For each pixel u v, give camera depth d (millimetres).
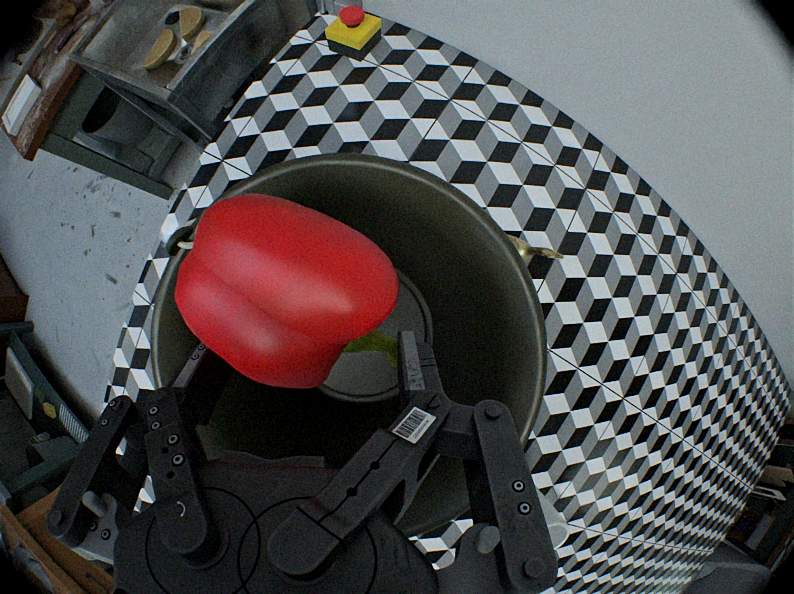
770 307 409
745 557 535
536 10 284
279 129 431
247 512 59
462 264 259
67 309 1181
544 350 216
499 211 450
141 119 891
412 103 439
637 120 353
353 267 93
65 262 1171
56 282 1170
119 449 435
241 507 60
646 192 460
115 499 57
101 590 453
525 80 430
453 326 362
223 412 258
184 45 532
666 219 464
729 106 207
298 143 434
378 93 436
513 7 298
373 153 439
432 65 437
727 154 268
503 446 78
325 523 53
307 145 435
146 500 440
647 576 504
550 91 420
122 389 432
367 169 209
